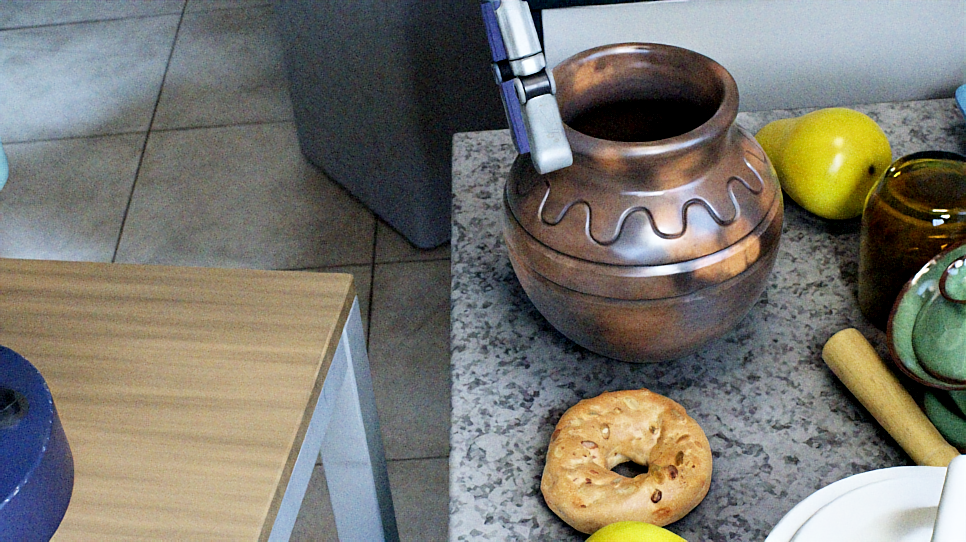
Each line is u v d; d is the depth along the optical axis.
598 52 0.818
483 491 0.792
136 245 2.386
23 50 2.890
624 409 0.793
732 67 1.053
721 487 0.780
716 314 0.794
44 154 2.606
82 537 0.787
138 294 0.938
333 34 2.219
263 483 0.807
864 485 0.589
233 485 0.808
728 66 1.053
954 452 0.753
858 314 0.872
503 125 2.262
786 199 0.959
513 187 0.814
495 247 0.946
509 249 0.822
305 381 0.866
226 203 2.451
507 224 0.816
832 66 1.053
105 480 0.818
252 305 0.921
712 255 0.772
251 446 0.829
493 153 1.023
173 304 0.928
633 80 0.826
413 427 2.029
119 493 0.810
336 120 2.343
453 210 0.980
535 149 0.703
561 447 0.773
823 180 0.900
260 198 2.454
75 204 2.484
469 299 0.910
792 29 1.035
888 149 0.914
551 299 0.802
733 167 0.786
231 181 2.497
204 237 2.387
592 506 0.748
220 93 2.707
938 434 0.764
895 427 0.773
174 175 2.524
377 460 1.012
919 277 0.800
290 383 0.865
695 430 0.779
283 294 0.926
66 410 0.863
